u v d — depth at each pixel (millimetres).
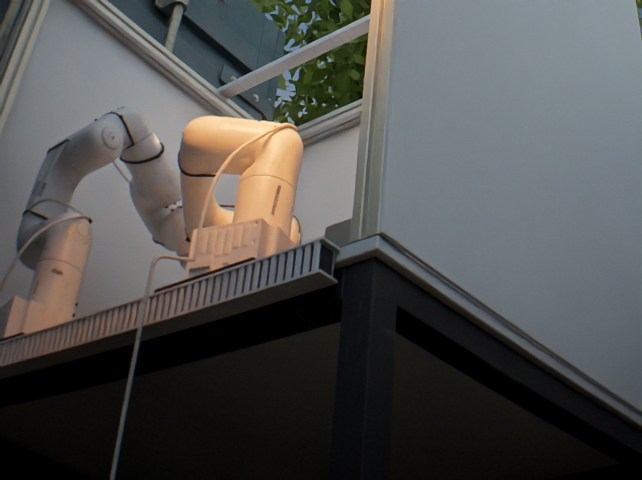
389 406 952
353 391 942
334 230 1092
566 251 1411
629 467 1521
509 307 1206
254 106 3060
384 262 1054
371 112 1181
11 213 1887
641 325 1541
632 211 1706
